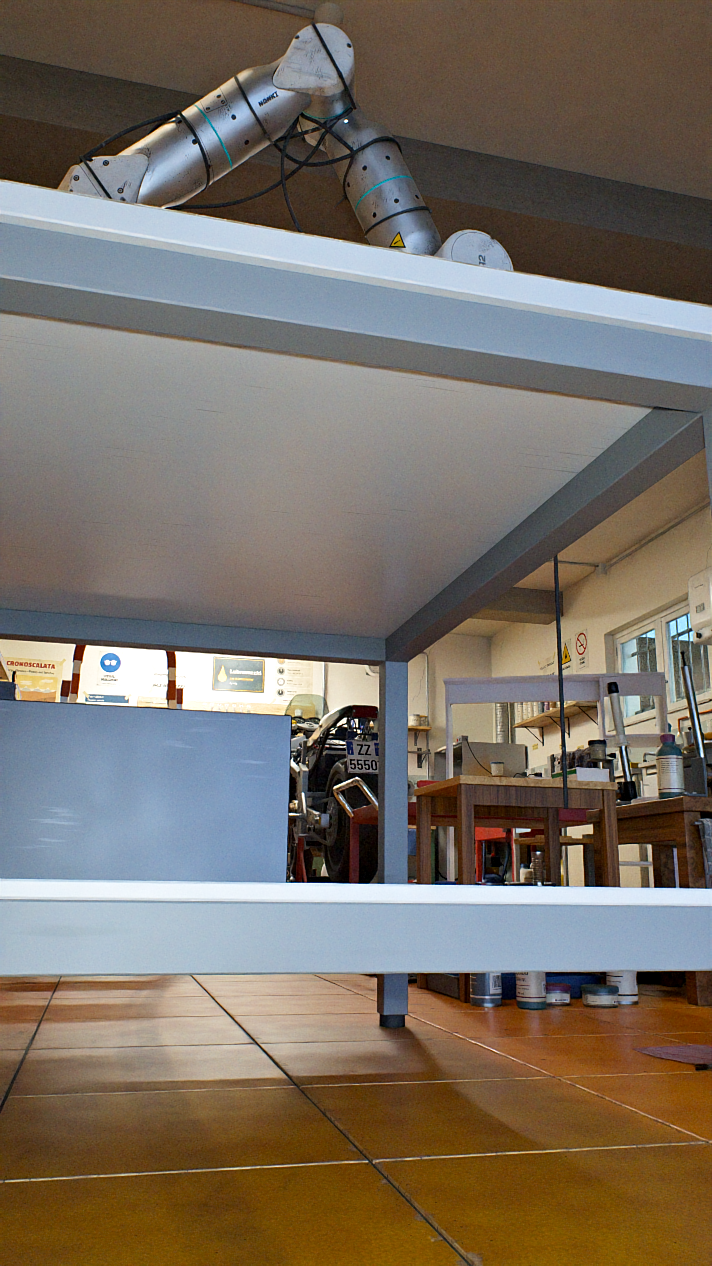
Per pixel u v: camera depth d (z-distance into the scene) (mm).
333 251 751
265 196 2990
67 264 702
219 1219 695
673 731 5905
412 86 2822
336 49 1432
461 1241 657
